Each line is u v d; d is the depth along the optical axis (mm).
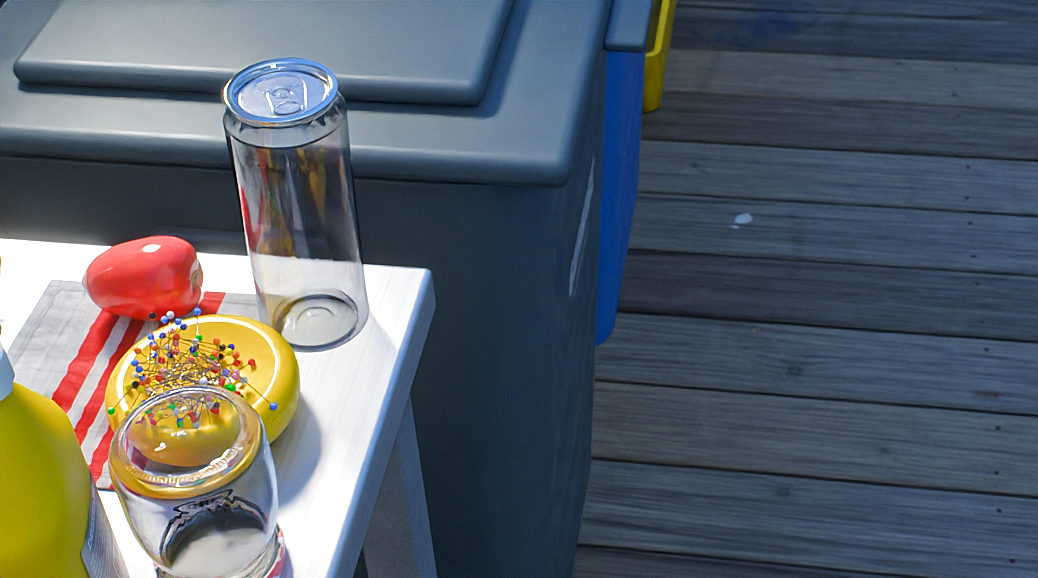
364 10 1170
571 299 1410
